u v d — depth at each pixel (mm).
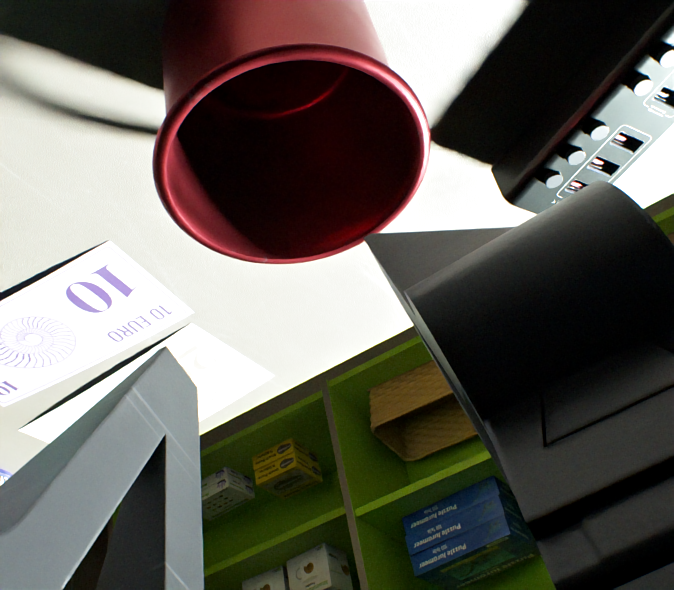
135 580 116
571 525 54
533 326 64
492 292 66
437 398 1964
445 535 1796
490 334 65
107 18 301
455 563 1781
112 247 386
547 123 359
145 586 115
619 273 63
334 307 449
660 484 53
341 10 266
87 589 2236
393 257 114
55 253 382
